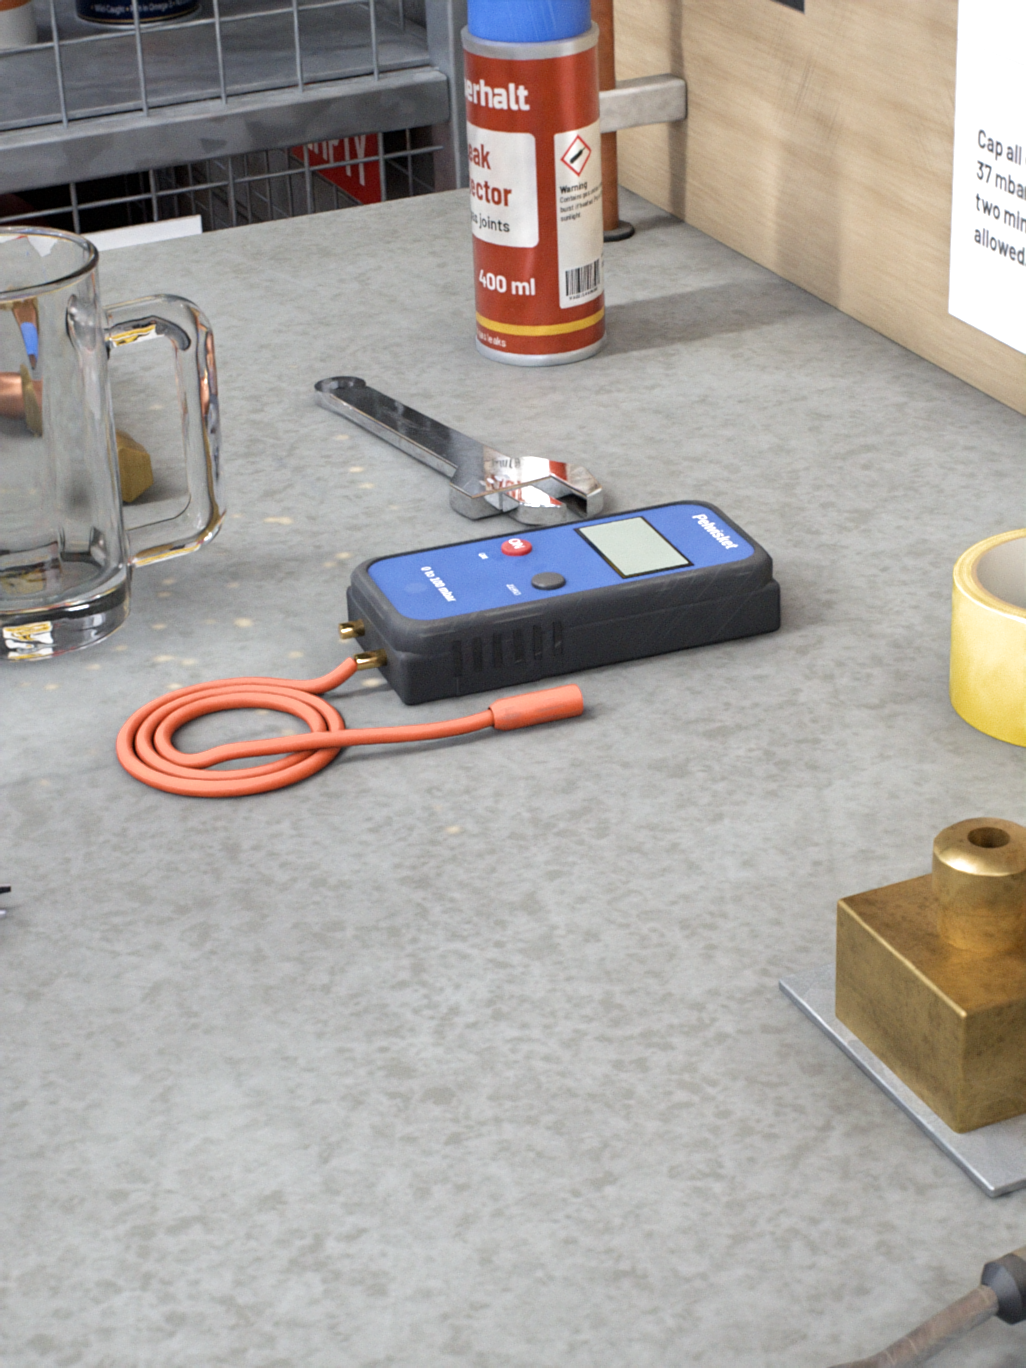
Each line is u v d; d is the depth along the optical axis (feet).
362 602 3.556
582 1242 2.526
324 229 5.174
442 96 5.802
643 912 3.020
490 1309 2.449
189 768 3.307
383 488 4.082
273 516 4.007
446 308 4.763
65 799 3.292
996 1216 2.537
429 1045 2.813
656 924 2.998
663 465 4.118
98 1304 2.476
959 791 3.227
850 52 4.461
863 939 2.713
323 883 3.100
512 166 4.357
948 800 3.210
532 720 3.392
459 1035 2.826
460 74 5.781
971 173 4.208
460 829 3.194
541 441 4.218
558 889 3.069
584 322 4.494
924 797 3.218
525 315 4.464
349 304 4.801
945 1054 2.611
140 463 4.038
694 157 5.035
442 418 4.317
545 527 3.679
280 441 4.259
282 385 4.469
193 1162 2.655
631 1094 2.725
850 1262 2.487
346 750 3.373
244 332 4.696
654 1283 2.472
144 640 3.663
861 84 4.451
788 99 4.676
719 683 3.491
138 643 3.656
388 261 4.996
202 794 3.274
